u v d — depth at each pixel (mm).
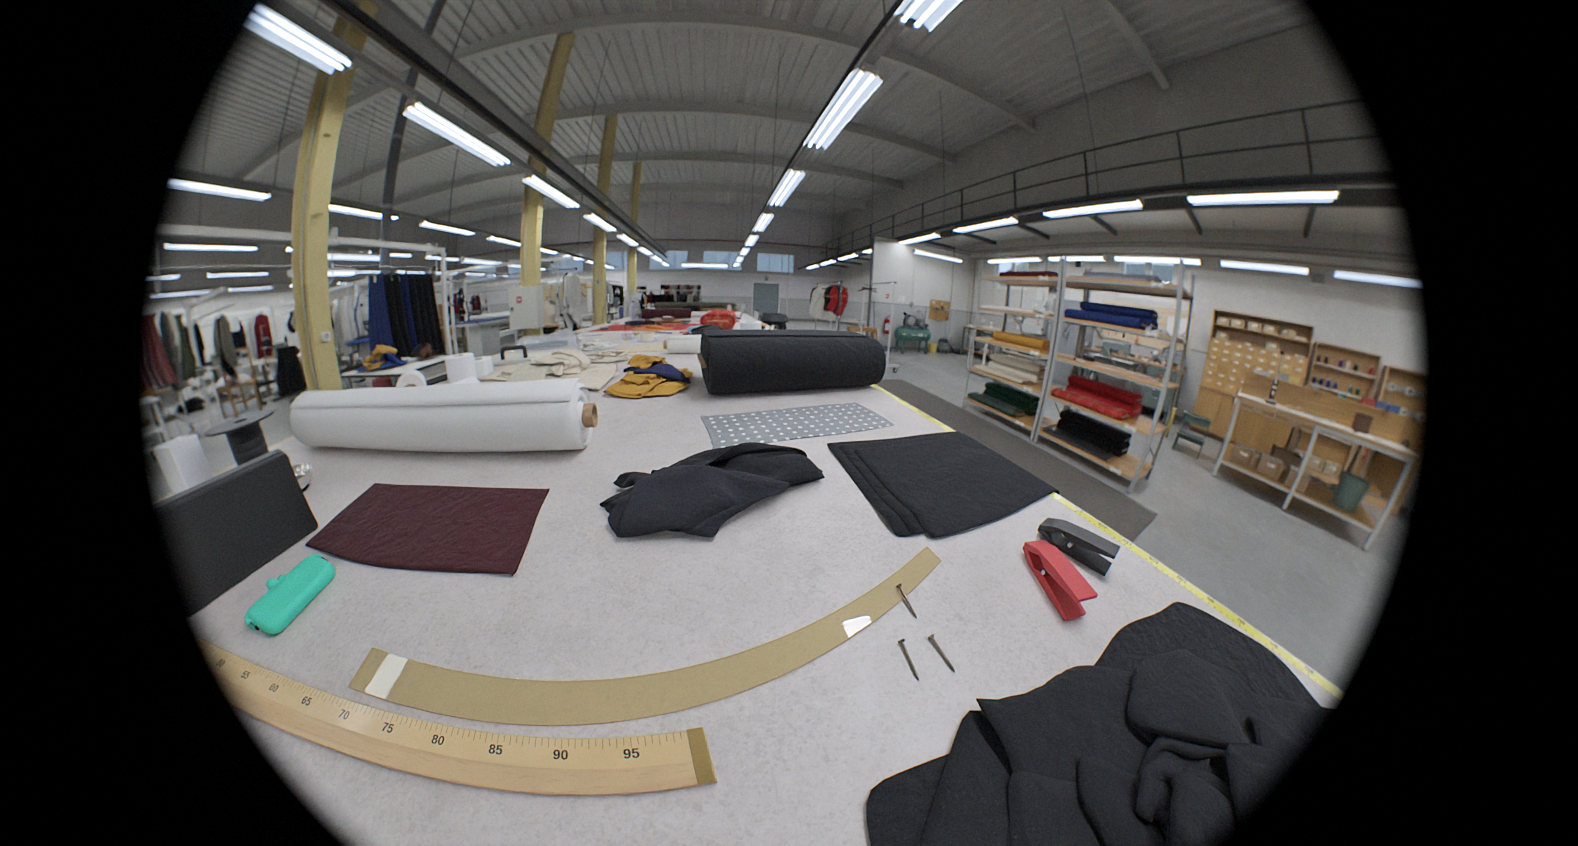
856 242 15834
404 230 8104
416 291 2132
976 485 445
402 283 1901
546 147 3333
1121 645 130
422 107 908
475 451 418
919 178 10026
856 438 640
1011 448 2466
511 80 3680
